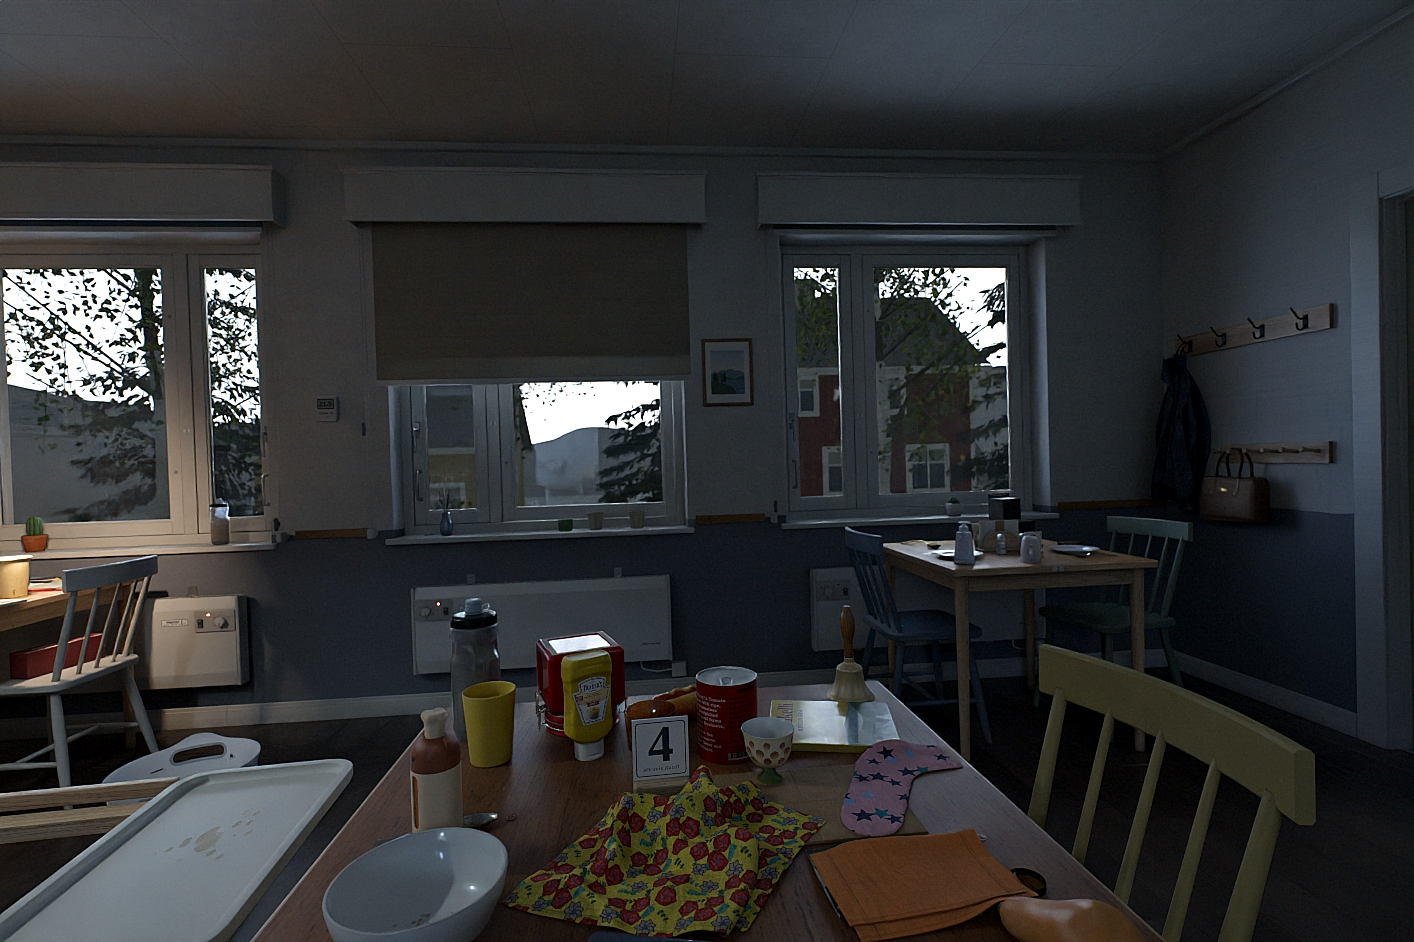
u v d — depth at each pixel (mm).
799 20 2315
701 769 801
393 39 2352
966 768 877
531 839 740
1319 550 2717
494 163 3150
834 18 2310
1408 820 2014
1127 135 3233
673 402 3398
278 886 1855
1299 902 1667
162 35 2295
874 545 2600
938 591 3287
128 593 2826
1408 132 2363
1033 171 3409
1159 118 3076
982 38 2445
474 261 3109
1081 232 3438
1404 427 2453
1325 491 2686
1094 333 3452
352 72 2539
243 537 3206
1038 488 3537
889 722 1007
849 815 759
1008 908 567
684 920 591
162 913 648
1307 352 2741
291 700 3092
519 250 3129
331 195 3081
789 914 605
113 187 2888
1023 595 3330
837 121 3016
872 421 3504
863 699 1118
